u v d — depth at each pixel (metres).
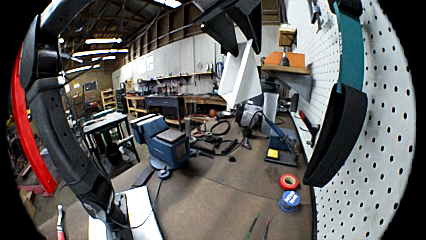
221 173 0.400
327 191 0.157
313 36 0.283
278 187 0.312
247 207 0.264
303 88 0.409
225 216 0.244
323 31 0.191
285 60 0.375
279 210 0.222
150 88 3.894
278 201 0.263
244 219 0.230
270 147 0.533
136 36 3.771
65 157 0.083
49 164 0.957
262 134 0.673
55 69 0.067
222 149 0.546
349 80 0.085
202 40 2.484
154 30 3.212
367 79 0.069
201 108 2.884
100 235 0.116
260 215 0.234
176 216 0.241
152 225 0.194
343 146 0.097
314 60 0.325
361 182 0.063
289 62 0.375
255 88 0.206
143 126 0.405
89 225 0.123
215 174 0.396
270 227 0.195
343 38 0.068
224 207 0.271
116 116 1.316
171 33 2.944
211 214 0.251
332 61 0.186
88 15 1.191
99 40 1.891
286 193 0.252
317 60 0.304
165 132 0.426
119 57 4.989
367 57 0.055
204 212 0.257
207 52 2.540
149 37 3.399
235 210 0.259
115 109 6.274
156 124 0.446
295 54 0.379
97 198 0.115
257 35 0.160
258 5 0.124
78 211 0.146
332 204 0.114
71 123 1.222
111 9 1.959
